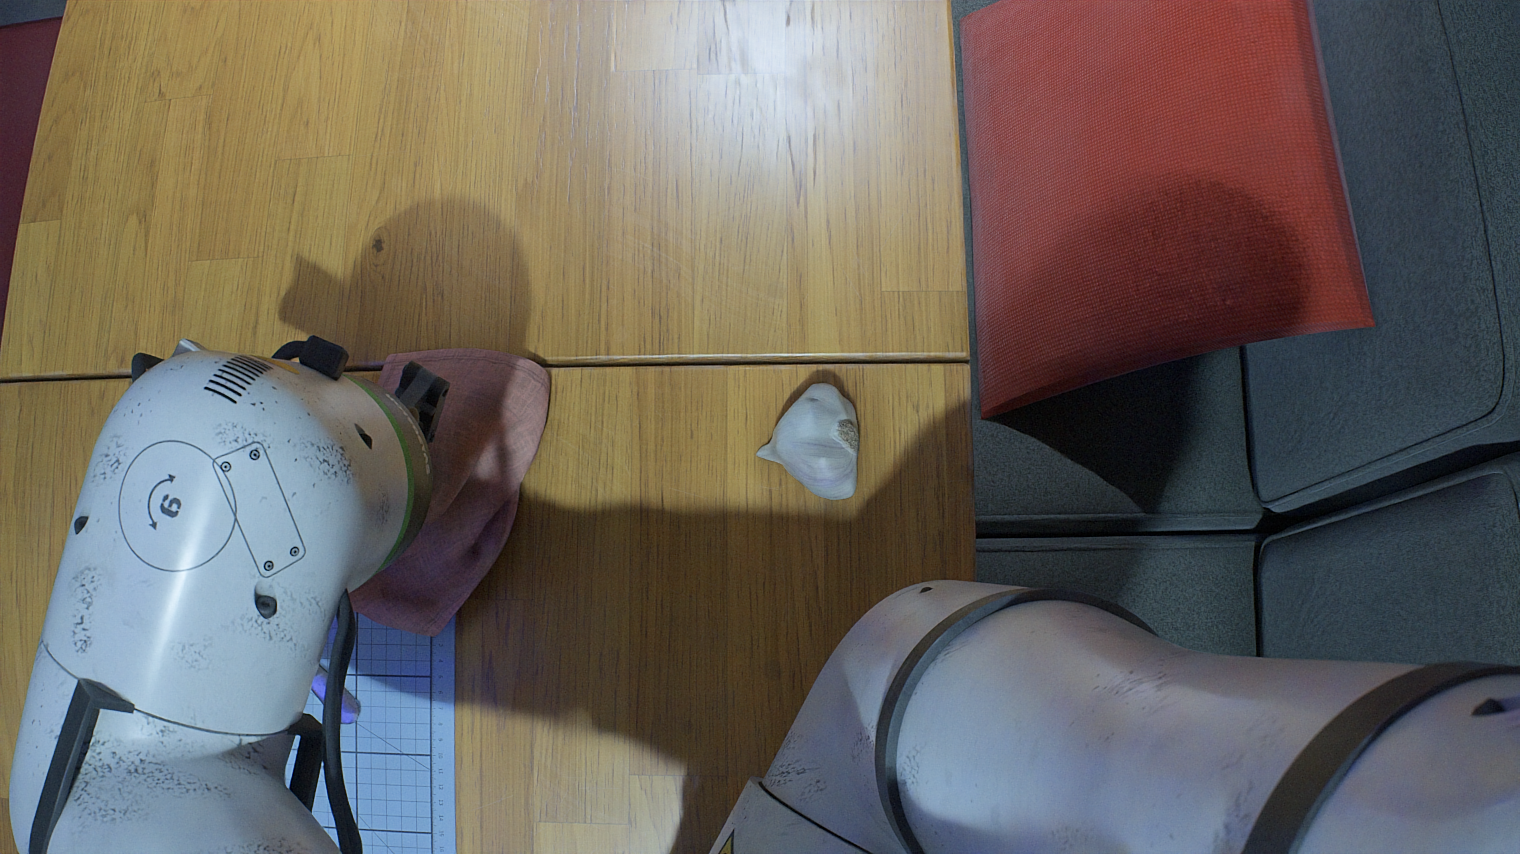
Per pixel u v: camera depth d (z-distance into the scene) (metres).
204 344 0.810
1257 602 1.053
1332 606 0.857
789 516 0.780
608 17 0.845
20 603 0.781
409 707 0.762
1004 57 1.045
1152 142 0.887
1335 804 0.206
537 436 0.783
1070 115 0.960
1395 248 0.744
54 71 0.855
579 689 0.764
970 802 0.385
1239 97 0.835
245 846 0.345
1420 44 0.684
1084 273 0.948
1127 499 1.078
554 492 0.786
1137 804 0.275
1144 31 0.903
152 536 0.374
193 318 0.814
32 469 0.798
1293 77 0.818
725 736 0.757
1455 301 0.667
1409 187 0.718
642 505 0.784
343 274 0.816
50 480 0.796
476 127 0.832
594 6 0.847
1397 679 0.227
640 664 0.766
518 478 0.782
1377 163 0.763
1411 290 0.724
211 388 0.380
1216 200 0.844
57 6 1.705
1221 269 0.847
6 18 1.707
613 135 0.828
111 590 0.374
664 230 0.815
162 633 0.375
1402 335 0.740
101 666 0.374
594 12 0.846
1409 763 0.196
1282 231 0.809
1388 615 0.761
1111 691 0.335
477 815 0.751
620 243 0.814
